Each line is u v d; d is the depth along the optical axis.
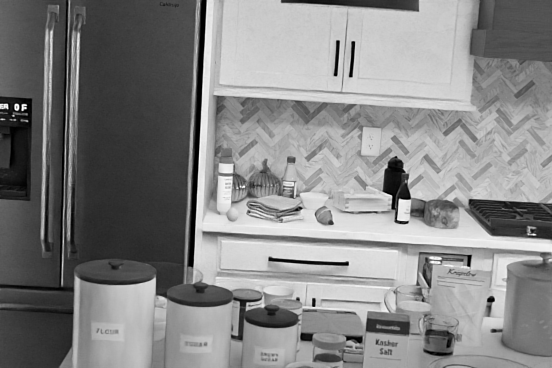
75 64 3.348
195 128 3.621
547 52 3.580
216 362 2.031
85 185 3.494
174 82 3.430
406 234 3.640
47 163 3.410
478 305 2.378
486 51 3.579
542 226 3.770
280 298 2.311
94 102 3.441
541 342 2.351
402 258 3.685
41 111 3.446
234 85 3.871
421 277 3.649
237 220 3.698
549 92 4.178
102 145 3.468
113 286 1.969
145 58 3.415
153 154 3.475
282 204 3.742
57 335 3.593
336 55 3.797
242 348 2.073
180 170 3.486
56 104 3.442
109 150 3.472
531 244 3.635
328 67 3.842
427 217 3.854
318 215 3.705
